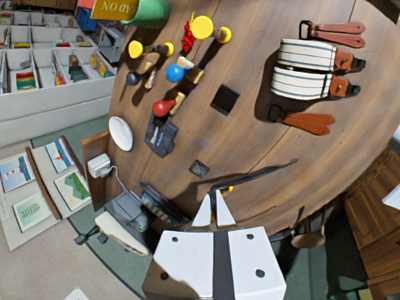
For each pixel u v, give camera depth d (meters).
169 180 0.354
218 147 0.281
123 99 0.411
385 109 0.134
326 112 0.191
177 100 0.299
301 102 0.212
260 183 0.241
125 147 0.403
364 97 0.158
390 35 0.130
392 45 0.129
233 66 0.263
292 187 0.210
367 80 0.156
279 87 0.189
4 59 0.750
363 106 0.158
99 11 0.178
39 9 2.249
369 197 0.410
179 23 0.308
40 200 0.420
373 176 0.503
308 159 0.201
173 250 0.059
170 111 0.309
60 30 1.911
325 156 0.186
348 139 0.168
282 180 0.221
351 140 0.164
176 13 0.311
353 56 0.169
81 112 1.321
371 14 0.147
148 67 0.331
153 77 0.337
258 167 0.244
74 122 1.267
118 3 0.202
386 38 0.135
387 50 0.135
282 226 0.207
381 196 0.327
